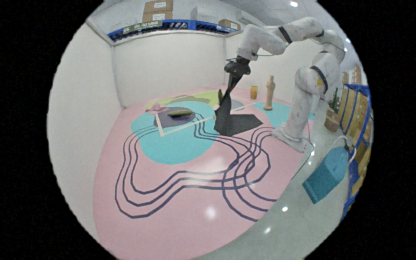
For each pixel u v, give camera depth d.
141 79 0.880
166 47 0.856
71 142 0.097
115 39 0.567
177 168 0.294
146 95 0.992
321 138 1.480
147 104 0.893
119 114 0.752
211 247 0.098
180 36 0.862
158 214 0.161
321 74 0.140
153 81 0.970
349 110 0.947
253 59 0.280
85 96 0.218
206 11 0.912
